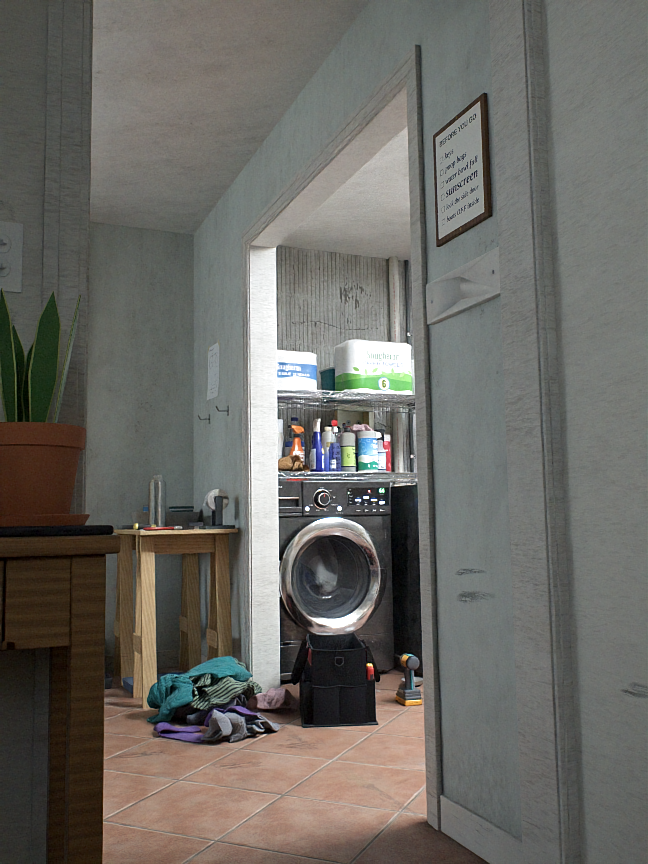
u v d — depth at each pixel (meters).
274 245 3.706
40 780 1.218
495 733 1.863
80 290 1.324
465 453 2.008
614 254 1.551
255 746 2.832
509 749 1.813
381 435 4.441
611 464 1.544
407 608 4.105
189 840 2.014
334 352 4.972
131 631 4.003
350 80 2.707
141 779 2.493
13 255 1.293
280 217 3.361
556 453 1.670
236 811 2.208
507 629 1.831
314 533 3.932
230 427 3.898
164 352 4.550
